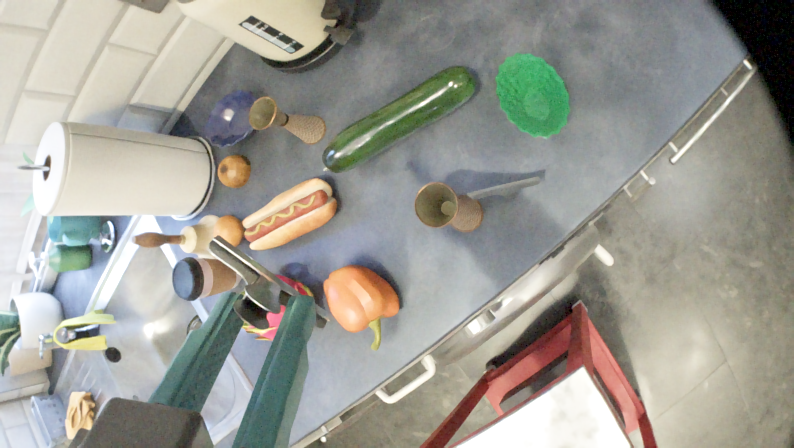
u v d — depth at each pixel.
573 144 0.424
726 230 0.919
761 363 0.864
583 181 0.425
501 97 0.460
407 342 0.562
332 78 0.573
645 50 0.348
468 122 0.486
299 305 0.205
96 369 1.017
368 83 0.546
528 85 0.439
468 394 1.102
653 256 1.078
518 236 0.474
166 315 1.070
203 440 0.108
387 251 0.562
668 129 0.356
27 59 0.420
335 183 0.590
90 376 1.045
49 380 1.243
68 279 1.055
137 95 0.638
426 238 0.533
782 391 0.803
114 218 0.889
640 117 0.373
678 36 0.316
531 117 0.445
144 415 0.106
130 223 0.848
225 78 0.678
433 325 0.541
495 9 0.439
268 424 0.144
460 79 0.428
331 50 0.547
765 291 0.846
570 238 0.528
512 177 0.469
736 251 0.904
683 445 1.041
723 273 0.941
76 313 1.043
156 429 0.102
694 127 0.927
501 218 0.482
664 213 1.040
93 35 0.471
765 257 0.836
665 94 0.348
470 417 1.453
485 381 1.197
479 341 0.761
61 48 0.449
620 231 1.130
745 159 0.833
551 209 0.450
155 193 0.623
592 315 1.207
